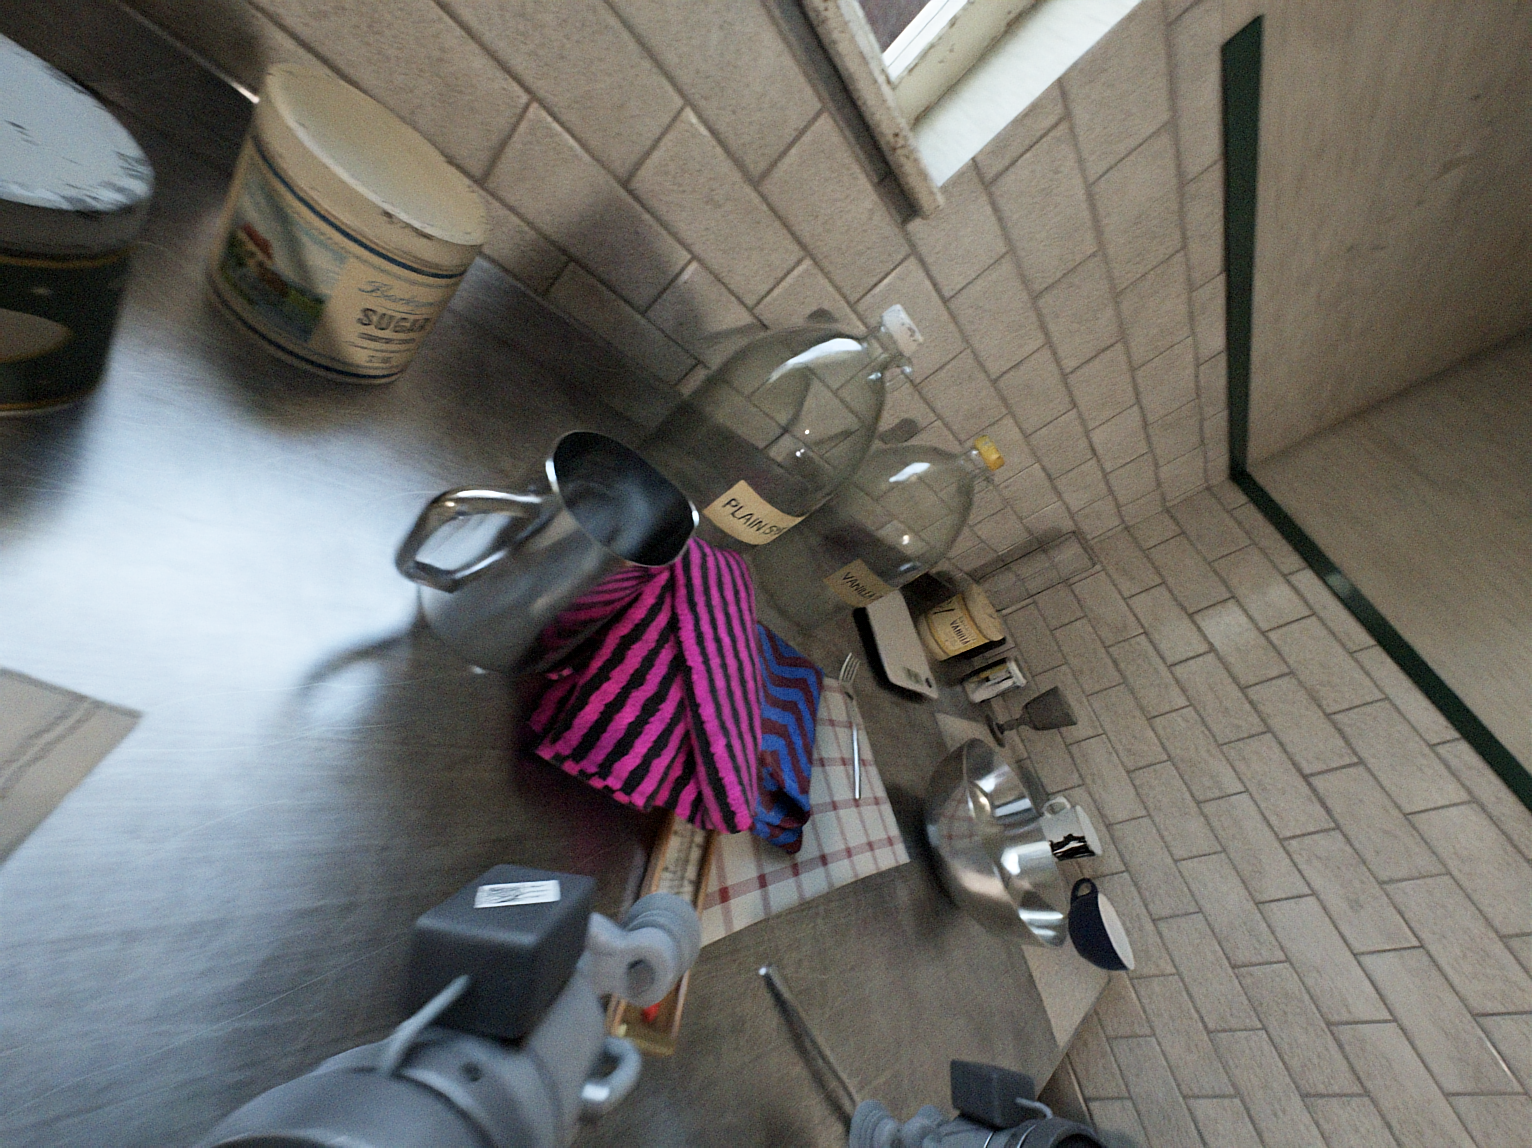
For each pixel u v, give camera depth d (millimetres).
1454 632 781
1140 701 997
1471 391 844
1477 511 802
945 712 908
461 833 273
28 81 185
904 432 721
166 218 310
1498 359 835
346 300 301
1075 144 464
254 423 292
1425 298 718
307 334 312
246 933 202
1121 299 611
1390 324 747
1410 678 792
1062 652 1110
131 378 259
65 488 223
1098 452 855
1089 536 1098
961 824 561
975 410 714
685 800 346
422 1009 106
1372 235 613
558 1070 123
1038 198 495
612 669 323
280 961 206
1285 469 965
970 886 548
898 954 495
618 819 344
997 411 725
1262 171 521
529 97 366
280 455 294
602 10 338
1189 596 997
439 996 111
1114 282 590
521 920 126
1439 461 843
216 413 280
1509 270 707
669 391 570
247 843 214
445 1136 89
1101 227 532
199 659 229
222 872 205
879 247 502
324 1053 203
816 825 494
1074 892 890
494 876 145
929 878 604
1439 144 536
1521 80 499
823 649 677
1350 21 431
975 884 543
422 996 118
